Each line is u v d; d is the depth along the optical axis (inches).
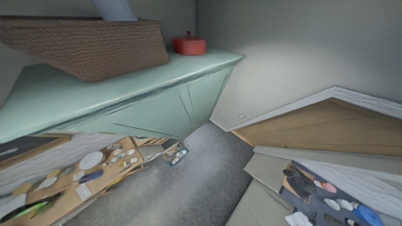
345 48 13.22
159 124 24.00
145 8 17.70
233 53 22.21
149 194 54.84
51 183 34.05
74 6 13.24
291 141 44.41
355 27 11.66
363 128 22.92
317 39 14.26
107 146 44.66
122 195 54.18
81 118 9.22
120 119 13.38
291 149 46.98
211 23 23.22
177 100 20.07
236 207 51.85
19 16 9.47
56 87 10.39
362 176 25.99
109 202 52.03
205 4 21.02
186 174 62.27
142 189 56.29
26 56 13.91
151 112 17.38
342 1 11.06
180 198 54.07
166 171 63.09
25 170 27.96
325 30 13.23
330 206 32.66
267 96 27.94
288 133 41.39
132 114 14.16
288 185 36.20
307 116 30.18
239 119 51.14
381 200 27.59
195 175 62.04
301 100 21.71
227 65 20.56
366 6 10.40
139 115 15.80
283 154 48.00
